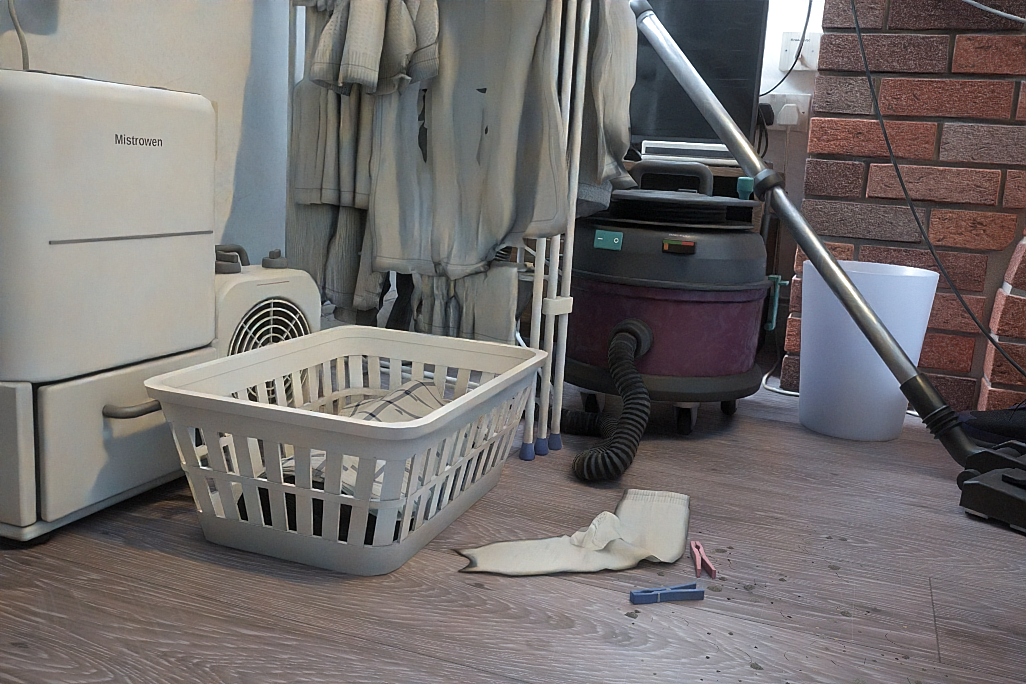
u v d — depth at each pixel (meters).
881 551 1.047
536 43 1.193
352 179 1.376
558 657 0.778
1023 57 1.581
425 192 1.344
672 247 1.343
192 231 1.049
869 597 0.928
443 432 0.913
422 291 1.365
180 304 1.046
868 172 1.705
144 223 0.979
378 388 1.280
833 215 1.728
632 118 2.201
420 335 1.264
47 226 0.867
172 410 0.906
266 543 0.927
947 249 1.678
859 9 1.662
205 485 0.928
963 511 1.196
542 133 1.213
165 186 1.001
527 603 0.870
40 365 0.884
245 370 1.065
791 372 1.797
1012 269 1.588
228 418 0.885
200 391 0.989
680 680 0.754
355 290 1.436
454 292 1.326
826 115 1.716
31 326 0.873
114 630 0.776
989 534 1.121
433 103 1.284
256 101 1.490
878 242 1.717
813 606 0.901
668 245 1.345
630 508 1.124
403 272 1.362
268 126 1.527
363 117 1.352
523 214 1.258
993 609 0.919
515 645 0.793
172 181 1.010
